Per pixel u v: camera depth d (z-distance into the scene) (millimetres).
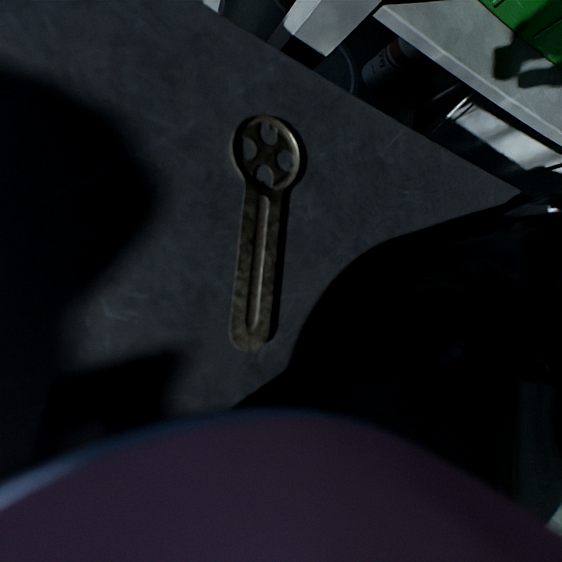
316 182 200
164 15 168
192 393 164
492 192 267
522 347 154
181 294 164
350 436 69
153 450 59
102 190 152
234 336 170
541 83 371
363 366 207
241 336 172
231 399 172
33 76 145
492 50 340
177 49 170
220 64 179
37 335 140
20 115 142
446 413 234
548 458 256
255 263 178
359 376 206
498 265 166
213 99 176
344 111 211
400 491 50
